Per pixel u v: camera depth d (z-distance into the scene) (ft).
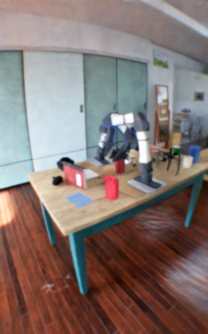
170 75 13.394
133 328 2.942
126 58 10.256
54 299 3.595
